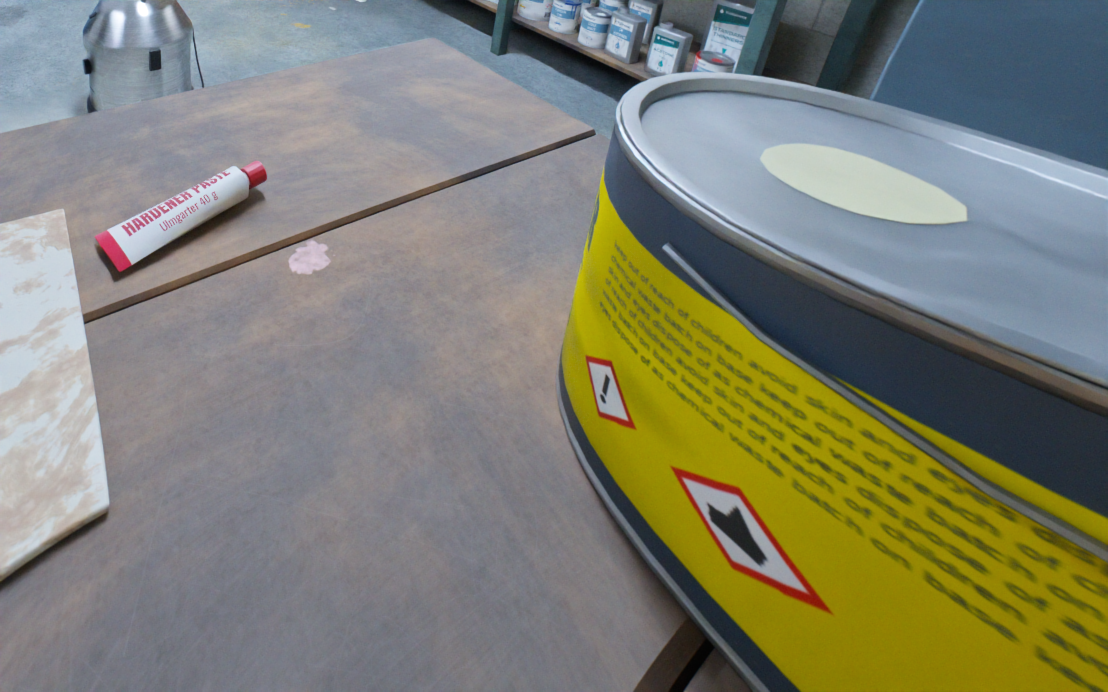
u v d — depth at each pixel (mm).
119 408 317
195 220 425
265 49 2752
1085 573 207
